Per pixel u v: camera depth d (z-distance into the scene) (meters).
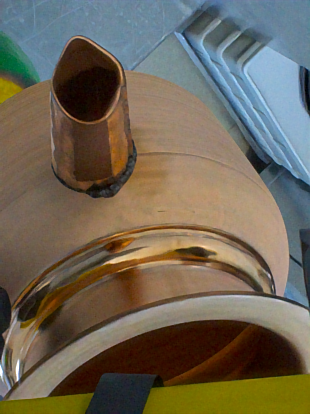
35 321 0.180
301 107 1.349
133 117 0.198
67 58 0.125
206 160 0.192
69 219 0.179
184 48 1.401
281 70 1.278
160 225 0.181
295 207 1.561
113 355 0.262
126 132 0.155
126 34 0.423
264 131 1.448
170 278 0.174
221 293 0.156
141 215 0.180
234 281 0.183
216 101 1.658
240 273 0.189
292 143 1.385
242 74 1.244
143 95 0.210
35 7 0.387
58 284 0.177
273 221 0.204
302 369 0.187
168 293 0.170
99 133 0.136
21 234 0.181
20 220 0.181
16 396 0.158
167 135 0.194
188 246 0.181
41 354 0.175
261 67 1.251
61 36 0.403
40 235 0.179
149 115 0.200
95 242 0.178
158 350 0.261
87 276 0.176
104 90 0.149
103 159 0.153
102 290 0.174
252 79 1.254
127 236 0.179
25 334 0.182
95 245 0.178
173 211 0.182
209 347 0.253
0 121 0.211
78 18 0.403
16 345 0.185
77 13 0.401
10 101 0.216
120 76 0.126
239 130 1.739
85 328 0.168
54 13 0.394
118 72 0.125
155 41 0.435
